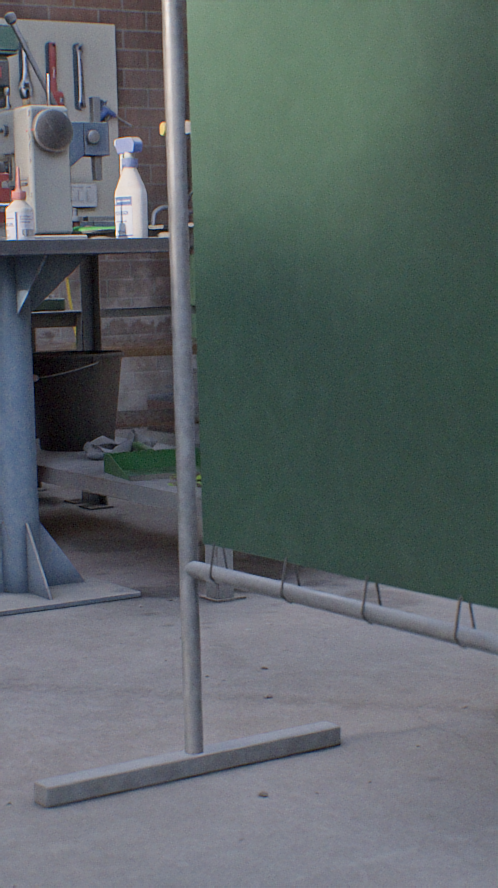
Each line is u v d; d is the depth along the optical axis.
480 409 1.922
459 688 2.954
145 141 7.821
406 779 2.444
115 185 7.715
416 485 2.023
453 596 1.986
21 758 2.600
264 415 2.284
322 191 2.135
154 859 2.142
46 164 3.717
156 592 3.896
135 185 3.664
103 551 4.479
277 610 3.658
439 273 1.961
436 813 2.291
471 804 2.325
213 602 3.763
